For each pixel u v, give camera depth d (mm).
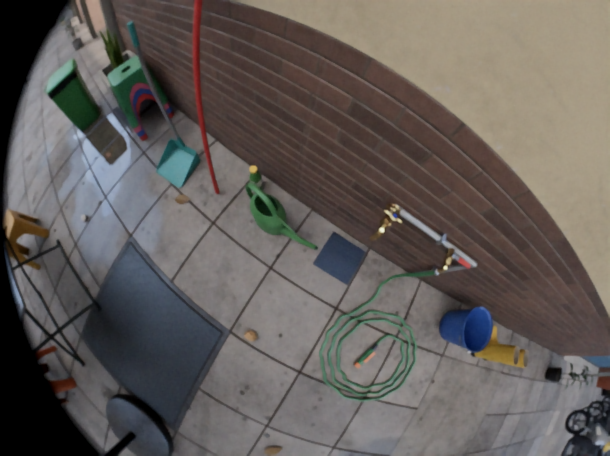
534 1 137
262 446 500
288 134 680
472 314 1118
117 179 658
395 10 251
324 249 1063
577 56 158
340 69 398
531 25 169
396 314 1070
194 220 838
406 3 233
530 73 230
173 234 763
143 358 447
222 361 649
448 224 666
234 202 962
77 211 442
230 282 818
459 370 1054
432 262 955
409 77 351
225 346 687
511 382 1144
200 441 369
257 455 458
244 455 429
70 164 433
